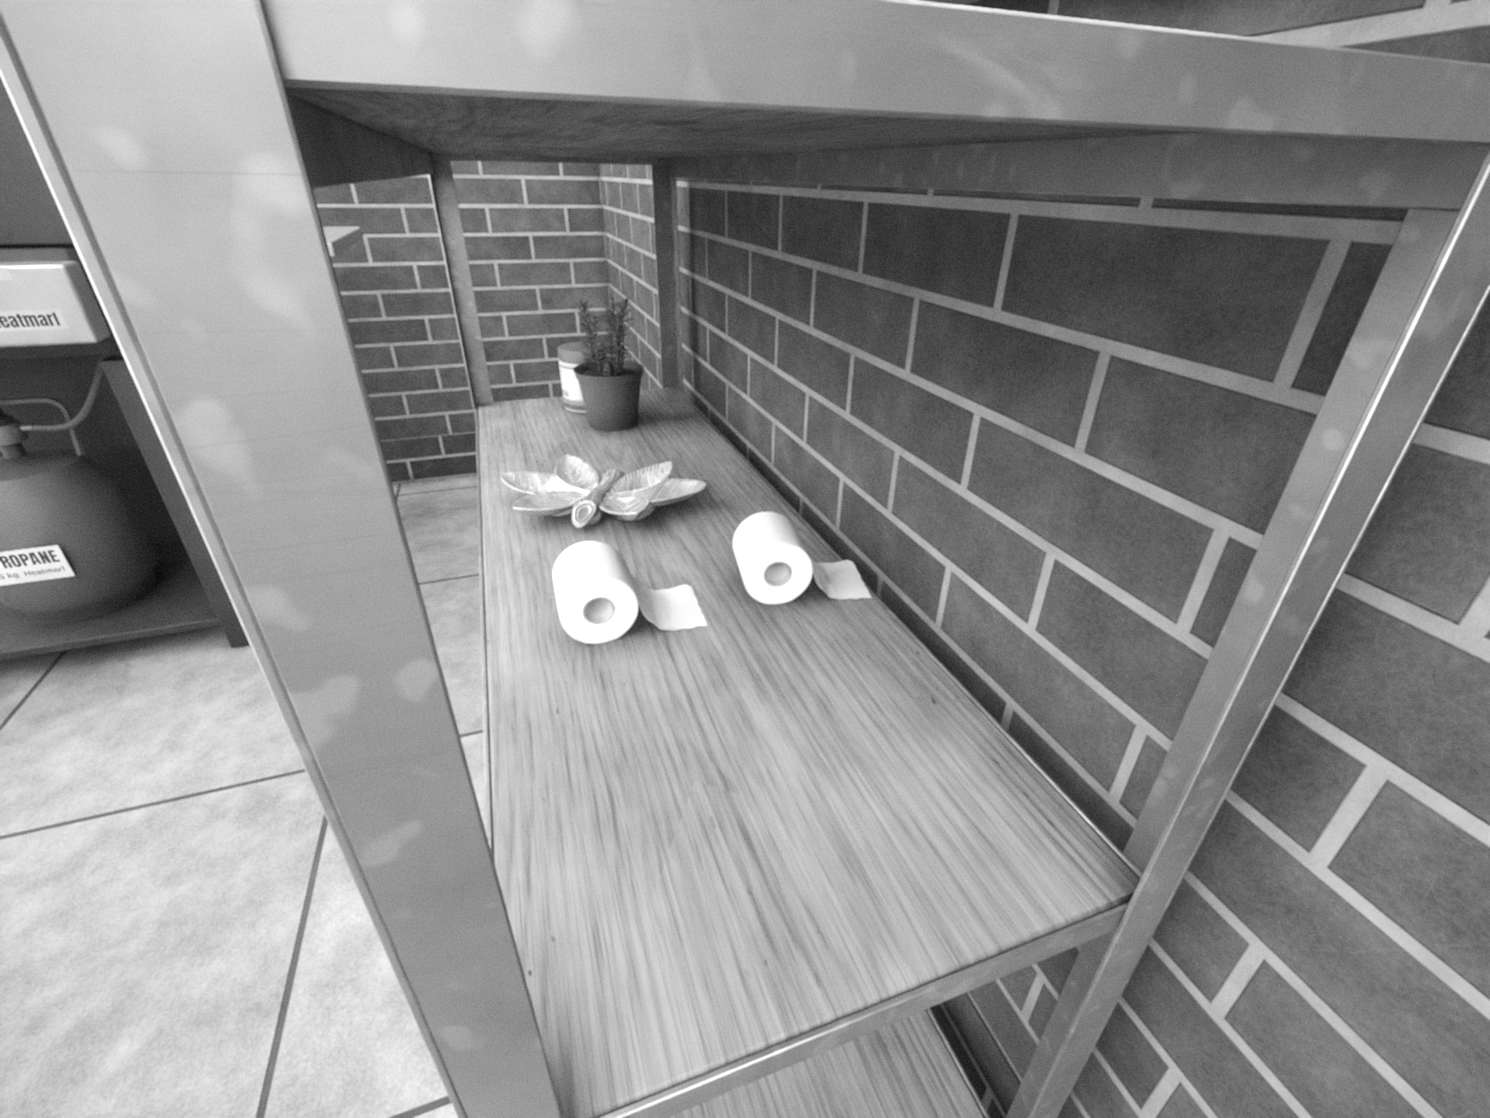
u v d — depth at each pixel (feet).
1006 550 1.824
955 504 2.007
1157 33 0.518
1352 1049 1.173
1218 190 1.040
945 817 1.520
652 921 1.298
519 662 1.974
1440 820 1.001
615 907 1.321
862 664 1.991
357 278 6.374
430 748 0.584
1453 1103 1.043
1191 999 1.480
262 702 4.341
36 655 4.718
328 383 0.428
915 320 2.052
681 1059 1.096
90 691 4.406
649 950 1.249
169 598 4.895
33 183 3.359
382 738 0.563
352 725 0.548
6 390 4.784
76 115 0.336
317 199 6.000
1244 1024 1.365
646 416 3.983
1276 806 1.232
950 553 2.070
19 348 3.644
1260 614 1.097
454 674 4.612
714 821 1.500
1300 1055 1.264
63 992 2.807
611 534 2.680
